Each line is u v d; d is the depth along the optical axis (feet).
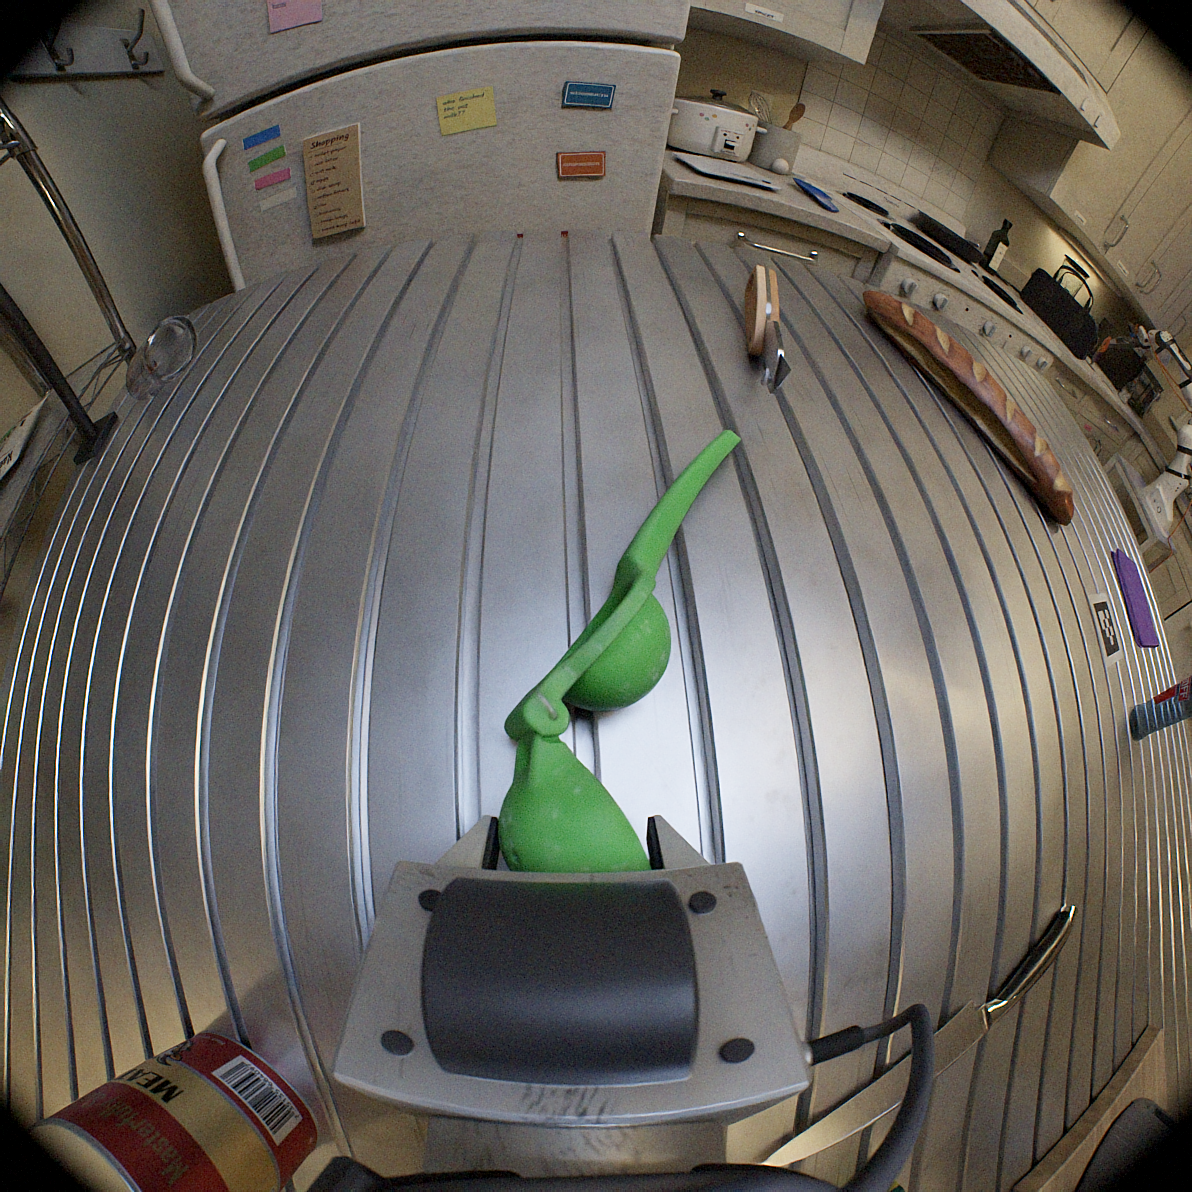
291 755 0.579
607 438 0.889
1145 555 3.050
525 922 0.206
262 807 0.535
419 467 0.826
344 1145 0.222
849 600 0.823
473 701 0.690
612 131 1.312
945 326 1.524
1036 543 0.934
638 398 0.950
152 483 0.776
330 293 1.150
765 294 1.023
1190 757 0.603
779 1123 0.313
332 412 0.885
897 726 0.677
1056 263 2.568
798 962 0.497
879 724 0.709
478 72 0.905
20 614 0.526
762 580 0.778
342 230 1.541
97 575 0.645
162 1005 0.258
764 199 1.888
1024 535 0.937
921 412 1.090
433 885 0.297
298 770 0.571
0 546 0.487
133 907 0.349
